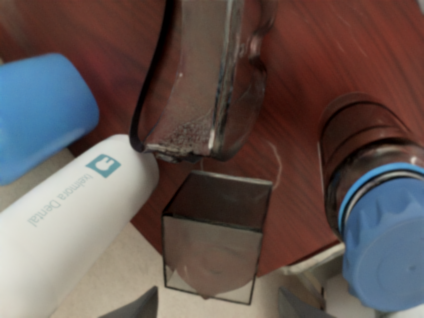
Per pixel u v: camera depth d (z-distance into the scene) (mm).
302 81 257
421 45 217
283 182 295
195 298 395
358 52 236
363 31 228
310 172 285
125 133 320
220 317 408
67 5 284
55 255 181
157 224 352
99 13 279
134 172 281
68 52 303
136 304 154
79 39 294
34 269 165
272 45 253
